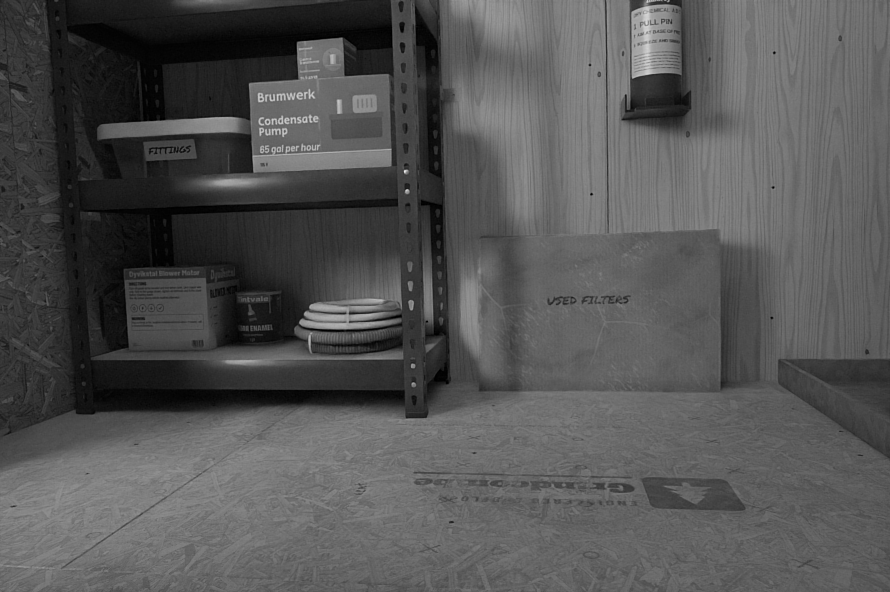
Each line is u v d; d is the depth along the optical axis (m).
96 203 1.478
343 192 1.395
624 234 1.560
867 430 1.148
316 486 1.035
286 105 1.448
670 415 1.375
